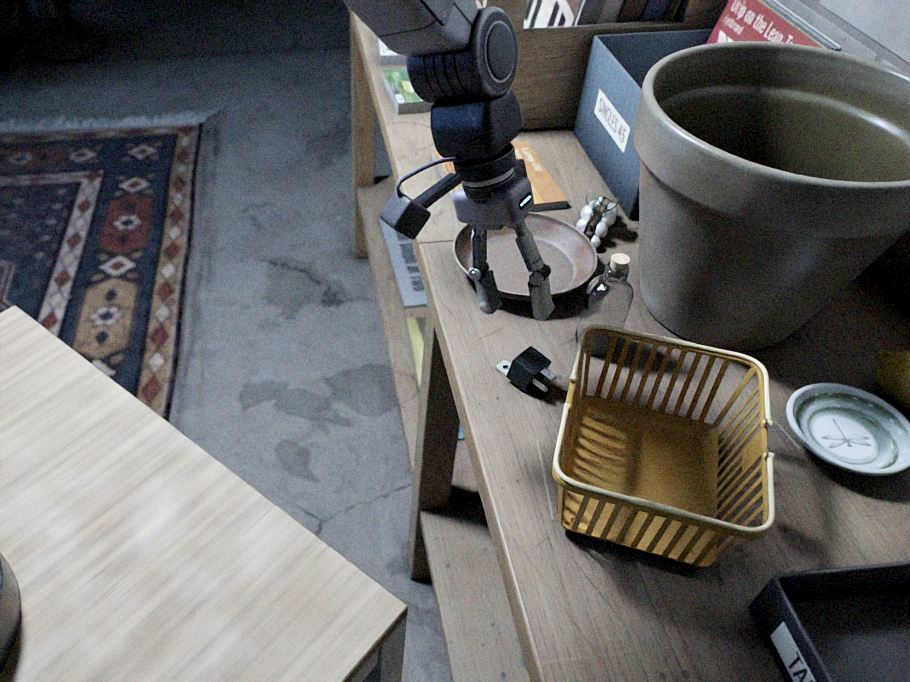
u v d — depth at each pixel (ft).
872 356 2.270
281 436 5.118
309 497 4.757
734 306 2.103
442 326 2.401
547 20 3.276
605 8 3.018
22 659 1.890
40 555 2.102
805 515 1.874
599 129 2.994
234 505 2.211
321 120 8.357
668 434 2.052
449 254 2.668
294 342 5.785
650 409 2.079
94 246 6.704
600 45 2.922
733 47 2.232
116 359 5.665
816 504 1.897
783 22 2.613
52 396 2.536
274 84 9.028
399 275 5.173
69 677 1.856
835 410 2.078
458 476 3.968
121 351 5.727
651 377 2.222
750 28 2.770
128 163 7.728
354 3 1.479
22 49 9.898
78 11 10.847
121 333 5.873
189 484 2.267
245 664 1.872
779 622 1.581
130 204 7.180
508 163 1.783
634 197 2.737
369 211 5.764
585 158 3.127
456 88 1.665
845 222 1.746
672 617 1.689
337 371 5.554
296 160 7.743
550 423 2.101
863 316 2.400
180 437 2.399
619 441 2.038
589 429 2.069
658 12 3.043
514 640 3.327
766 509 1.585
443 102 1.759
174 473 2.298
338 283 6.292
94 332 5.886
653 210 2.114
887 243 1.888
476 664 3.253
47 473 2.305
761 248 1.897
